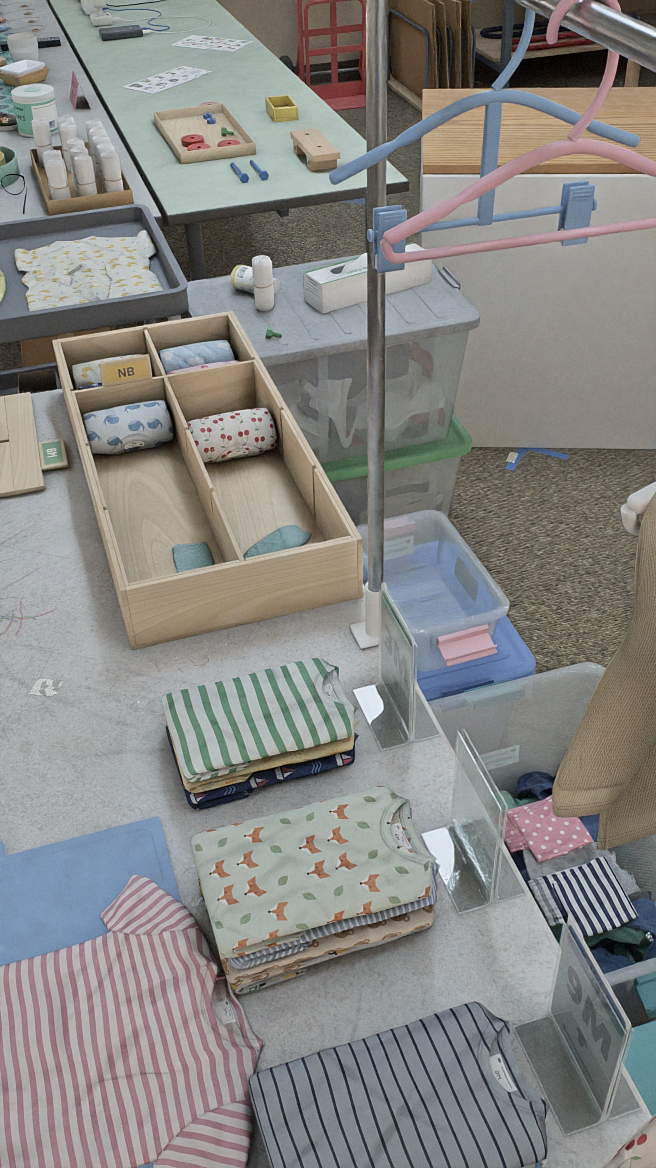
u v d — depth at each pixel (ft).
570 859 6.129
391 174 8.922
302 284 8.219
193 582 4.542
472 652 6.542
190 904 3.697
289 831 3.575
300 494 5.476
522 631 8.285
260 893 3.397
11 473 5.648
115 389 5.776
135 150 9.521
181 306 6.671
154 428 5.701
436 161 8.719
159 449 5.823
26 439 5.895
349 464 8.219
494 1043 3.178
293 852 3.512
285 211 8.889
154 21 13.000
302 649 4.642
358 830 3.572
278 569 4.640
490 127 2.598
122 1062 3.248
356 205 14.879
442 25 17.037
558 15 2.103
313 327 7.670
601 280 9.119
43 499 5.531
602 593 8.598
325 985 3.458
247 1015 3.388
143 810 4.007
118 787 4.092
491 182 2.269
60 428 6.047
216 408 6.032
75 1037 3.311
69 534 5.301
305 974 3.489
